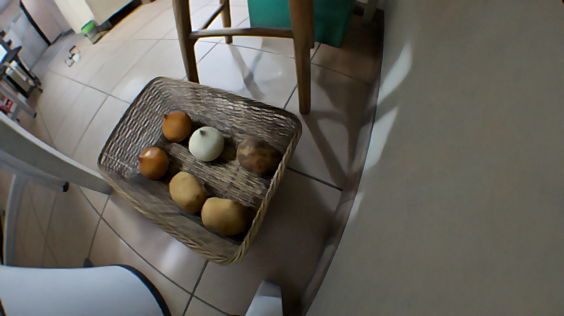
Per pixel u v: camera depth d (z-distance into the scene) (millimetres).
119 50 612
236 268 316
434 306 54
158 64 525
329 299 186
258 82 468
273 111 287
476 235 52
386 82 322
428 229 94
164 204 324
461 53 87
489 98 59
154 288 283
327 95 451
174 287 296
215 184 369
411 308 69
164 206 310
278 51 517
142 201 262
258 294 223
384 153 232
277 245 332
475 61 70
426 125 139
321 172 381
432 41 142
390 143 221
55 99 557
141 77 507
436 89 130
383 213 171
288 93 453
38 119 522
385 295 100
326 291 209
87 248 306
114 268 254
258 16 512
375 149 276
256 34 268
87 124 451
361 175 299
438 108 123
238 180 372
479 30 58
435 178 106
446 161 98
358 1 572
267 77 475
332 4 385
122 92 489
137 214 349
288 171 382
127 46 615
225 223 293
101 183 324
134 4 877
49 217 322
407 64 220
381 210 179
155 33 625
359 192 277
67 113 491
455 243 64
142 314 201
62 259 278
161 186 365
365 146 320
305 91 364
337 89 459
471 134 75
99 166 258
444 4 103
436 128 121
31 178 209
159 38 599
